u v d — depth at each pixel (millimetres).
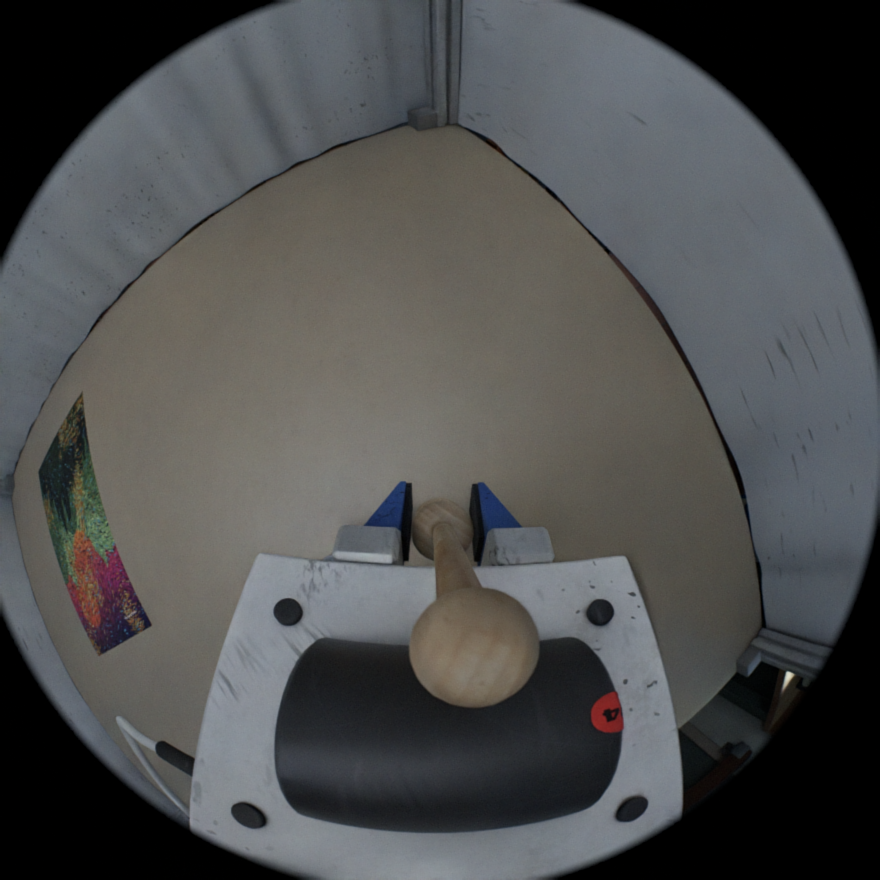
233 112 233
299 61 198
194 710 278
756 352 216
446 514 106
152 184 256
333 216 373
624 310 344
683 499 309
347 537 84
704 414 323
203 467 329
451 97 340
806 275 104
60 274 225
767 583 267
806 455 179
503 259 356
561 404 329
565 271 352
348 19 140
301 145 366
